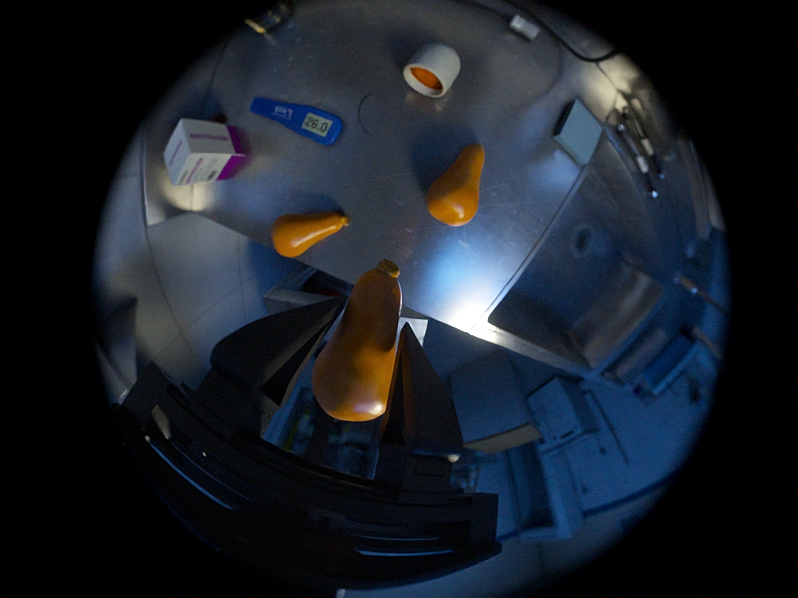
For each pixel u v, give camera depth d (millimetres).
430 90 152
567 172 193
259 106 137
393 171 220
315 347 91
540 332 489
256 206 239
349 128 185
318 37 91
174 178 103
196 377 356
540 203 227
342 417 100
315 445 295
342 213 253
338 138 192
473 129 182
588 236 433
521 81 129
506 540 967
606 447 1118
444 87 129
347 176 223
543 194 219
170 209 163
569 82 108
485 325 359
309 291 1371
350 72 136
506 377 1400
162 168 104
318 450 288
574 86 109
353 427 3086
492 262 286
